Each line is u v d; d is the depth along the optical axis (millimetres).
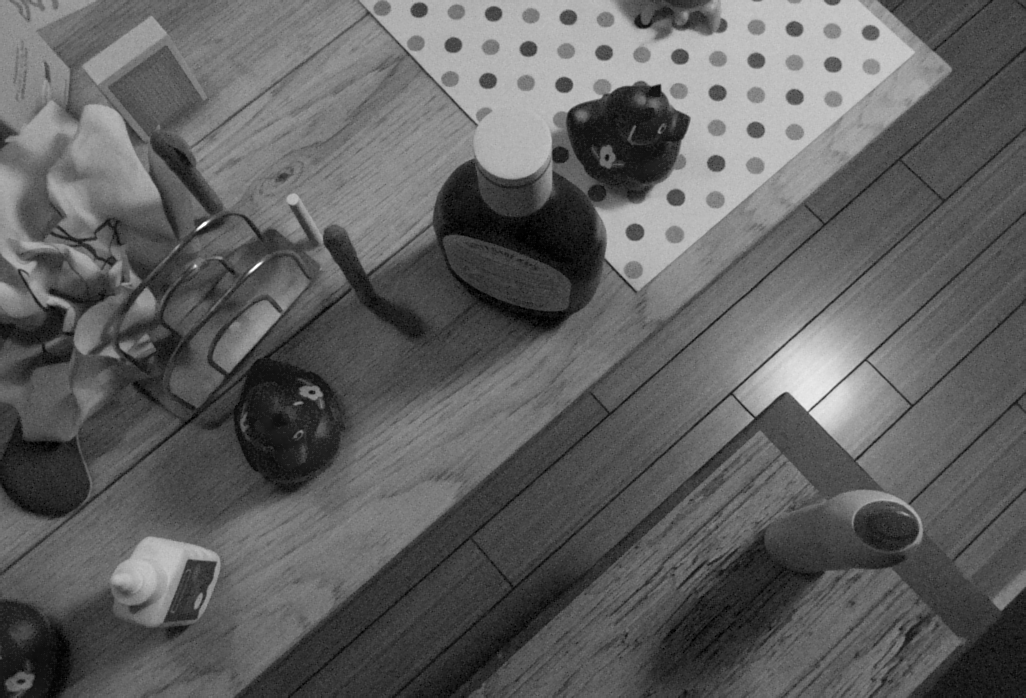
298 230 744
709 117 761
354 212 747
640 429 1469
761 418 1017
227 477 698
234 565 683
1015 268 1524
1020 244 1533
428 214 746
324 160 758
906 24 1631
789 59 773
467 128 763
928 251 1532
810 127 758
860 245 1536
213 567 663
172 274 696
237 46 784
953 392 1477
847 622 964
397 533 687
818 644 959
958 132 1582
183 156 638
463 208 583
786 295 1518
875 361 1490
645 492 1446
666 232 738
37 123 698
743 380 1486
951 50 1618
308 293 732
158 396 709
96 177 692
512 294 673
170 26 789
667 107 677
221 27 788
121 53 681
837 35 777
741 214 743
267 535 688
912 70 771
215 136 765
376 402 711
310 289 733
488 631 1400
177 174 653
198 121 768
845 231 1542
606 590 975
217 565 670
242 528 689
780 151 753
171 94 738
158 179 739
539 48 778
